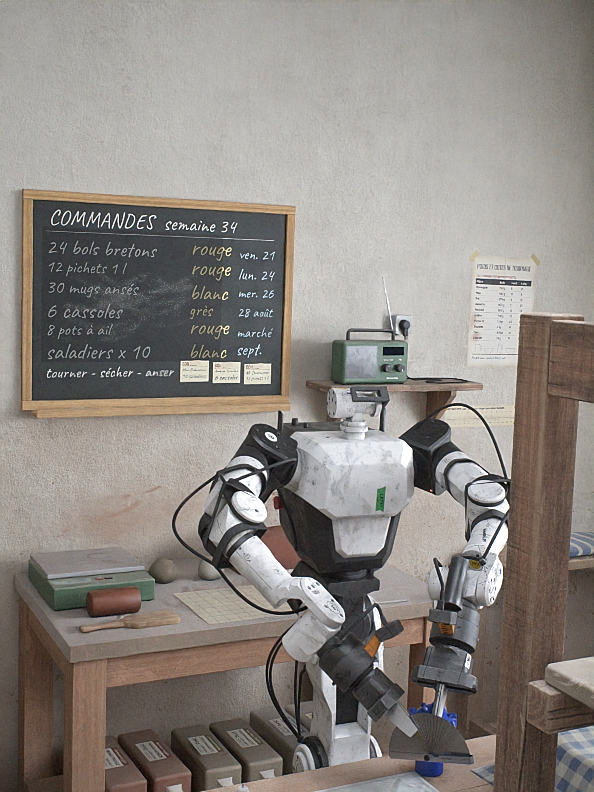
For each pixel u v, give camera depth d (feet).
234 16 11.542
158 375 11.584
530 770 3.425
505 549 13.615
